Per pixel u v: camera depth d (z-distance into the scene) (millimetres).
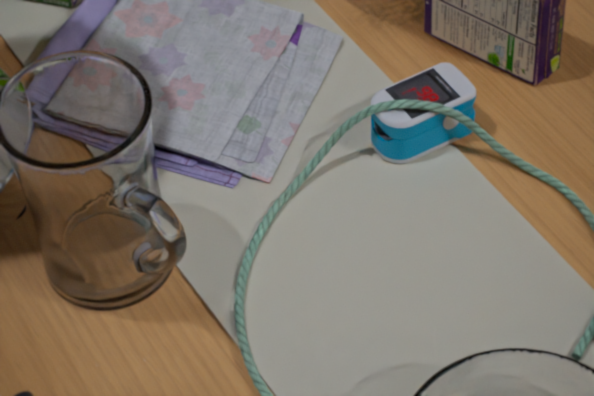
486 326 951
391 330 952
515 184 1024
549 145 1044
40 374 944
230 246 996
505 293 966
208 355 948
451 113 1013
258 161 1035
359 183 1025
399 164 1035
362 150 1043
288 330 954
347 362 938
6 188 988
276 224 1006
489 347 942
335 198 1018
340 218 1008
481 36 1078
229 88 1065
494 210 1008
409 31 1116
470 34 1084
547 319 953
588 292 965
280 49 1090
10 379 942
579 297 963
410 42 1109
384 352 942
